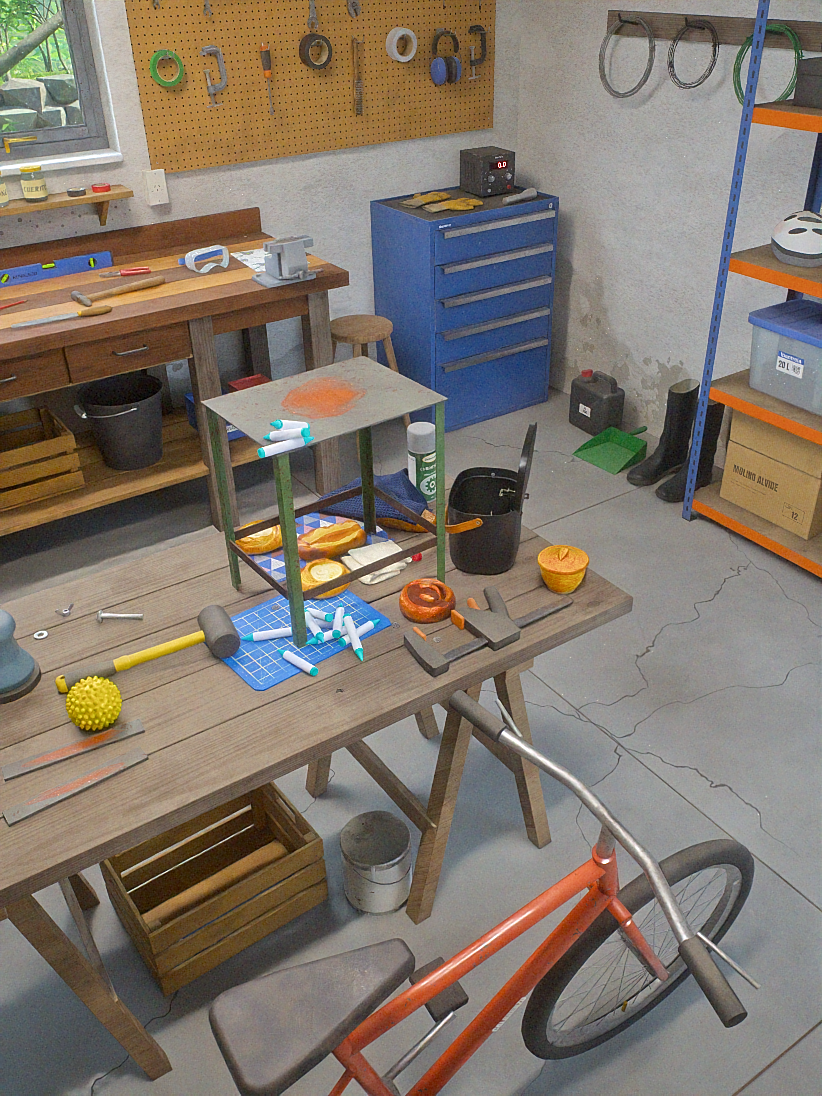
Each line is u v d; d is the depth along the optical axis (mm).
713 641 2959
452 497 1956
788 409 3103
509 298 4099
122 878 2169
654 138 3665
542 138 4169
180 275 3309
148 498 3791
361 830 2142
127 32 3239
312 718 1596
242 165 3658
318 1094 1822
